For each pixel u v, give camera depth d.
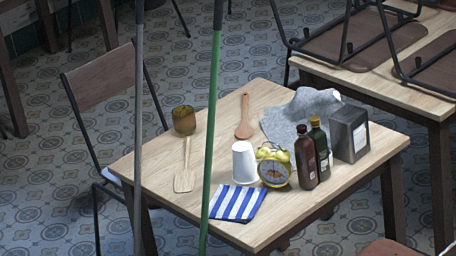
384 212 3.692
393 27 4.102
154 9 6.358
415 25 4.126
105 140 5.215
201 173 3.531
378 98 3.807
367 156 3.479
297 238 4.379
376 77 3.884
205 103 5.374
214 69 3.122
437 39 4.012
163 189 3.485
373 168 3.453
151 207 3.916
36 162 5.137
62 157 5.141
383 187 3.636
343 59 3.911
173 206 3.423
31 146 5.265
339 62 3.919
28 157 5.184
